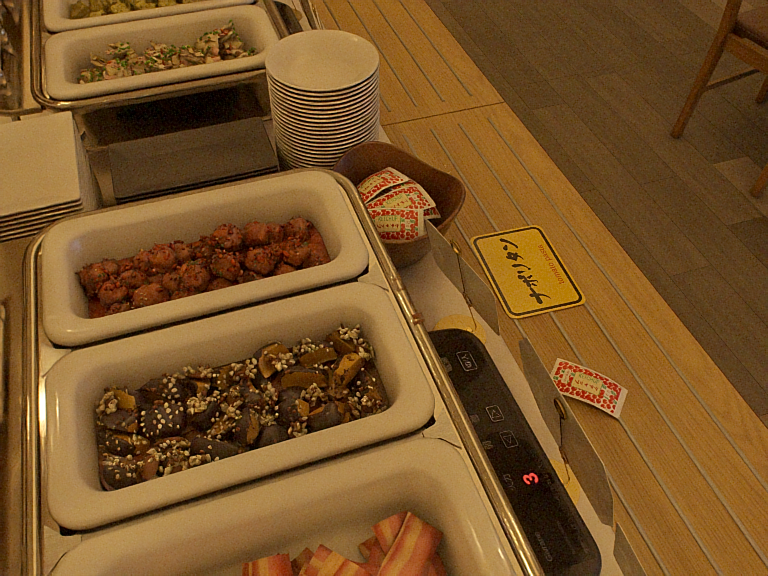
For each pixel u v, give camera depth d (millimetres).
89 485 563
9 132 876
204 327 654
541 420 779
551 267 961
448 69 1302
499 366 828
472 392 745
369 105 923
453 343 790
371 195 906
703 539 711
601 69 2857
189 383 648
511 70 2846
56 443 572
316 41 962
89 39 1017
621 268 964
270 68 902
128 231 760
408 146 1144
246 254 748
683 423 801
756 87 2779
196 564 546
